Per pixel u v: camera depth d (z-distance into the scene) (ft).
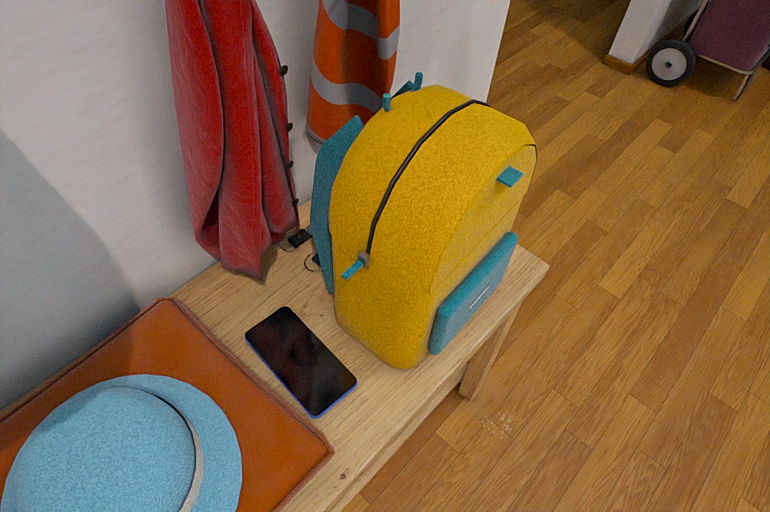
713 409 3.590
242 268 2.078
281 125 1.692
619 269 4.370
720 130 5.680
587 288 4.232
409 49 2.618
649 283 4.284
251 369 2.063
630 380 3.715
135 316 2.088
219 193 1.806
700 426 3.509
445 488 3.210
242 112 1.536
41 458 1.425
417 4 2.455
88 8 1.384
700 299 4.194
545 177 5.086
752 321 4.071
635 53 6.173
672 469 3.320
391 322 1.822
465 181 1.457
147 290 2.185
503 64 6.410
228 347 2.122
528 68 6.369
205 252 2.330
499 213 1.795
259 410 1.831
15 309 1.746
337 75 1.984
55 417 1.507
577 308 4.103
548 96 5.991
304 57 2.100
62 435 1.466
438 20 2.662
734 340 3.954
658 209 4.849
